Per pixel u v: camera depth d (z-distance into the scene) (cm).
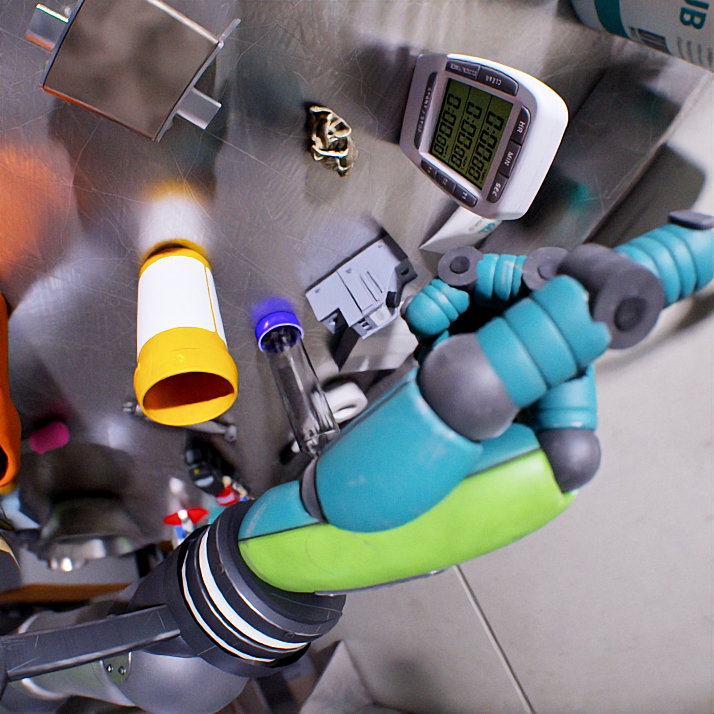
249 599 8.2
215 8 8.4
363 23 10.9
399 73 13.5
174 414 14.8
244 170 14.9
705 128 12.0
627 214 18.0
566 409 6.3
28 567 95.1
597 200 18.5
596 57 14.6
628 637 15.8
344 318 23.2
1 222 10.2
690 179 13.8
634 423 18.3
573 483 5.9
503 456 6.3
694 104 11.8
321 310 22.2
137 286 17.2
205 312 14.7
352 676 44.8
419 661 34.2
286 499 8.8
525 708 21.2
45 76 5.9
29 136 8.5
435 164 14.6
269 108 12.9
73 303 15.7
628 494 18.2
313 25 10.4
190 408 15.5
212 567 8.8
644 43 9.9
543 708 19.7
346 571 7.3
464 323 10.8
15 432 10.1
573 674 18.5
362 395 35.7
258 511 9.2
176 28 6.9
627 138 15.8
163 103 8.8
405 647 36.5
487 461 6.4
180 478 39.5
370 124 15.4
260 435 38.5
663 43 8.6
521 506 6.0
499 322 6.1
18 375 16.8
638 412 18.1
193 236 16.5
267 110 12.9
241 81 11.4
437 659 31.7
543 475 5.9
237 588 8.3
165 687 7.9
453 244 23.8
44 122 8.5
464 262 9.0
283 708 106.5
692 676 10.9
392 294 20.7
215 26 9.0
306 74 12.2
